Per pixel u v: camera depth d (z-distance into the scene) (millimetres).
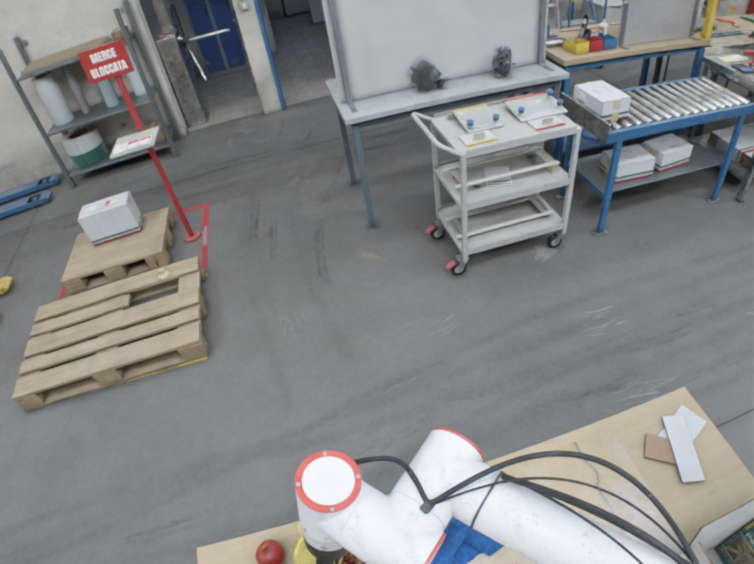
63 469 2255
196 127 5151
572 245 2991
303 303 2919
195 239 3551
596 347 2413
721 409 2053
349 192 3744
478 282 2860
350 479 549
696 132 3604
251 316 2895
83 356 2825
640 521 1030
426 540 507
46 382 2512
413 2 2627
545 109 2538
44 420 2496
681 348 2329
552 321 2575
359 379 2467
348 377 2484
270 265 3222
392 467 2100
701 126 3539
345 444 2210
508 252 3017
